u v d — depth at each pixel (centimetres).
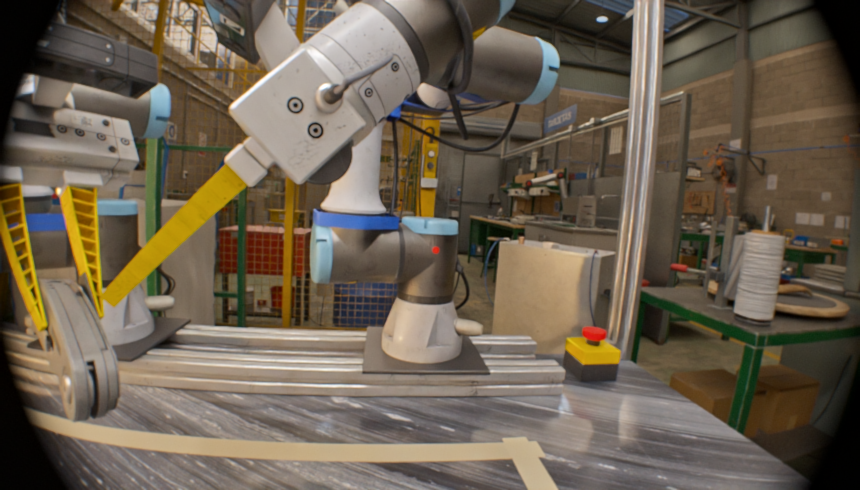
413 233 55.7
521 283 167.3
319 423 46.2
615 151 372.4
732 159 827.7
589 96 1204.8
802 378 136.1
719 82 890.3
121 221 51.5
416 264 55.1
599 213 389.9
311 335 65.3
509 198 672.3
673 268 139.7
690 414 52.6
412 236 55.3
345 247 50.8
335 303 284.2
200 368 50.1
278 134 16.2
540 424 49.5
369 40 20.6
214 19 19.7
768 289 103.6
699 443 45.2
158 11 219.4
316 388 52.6
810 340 103.4
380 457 40.8
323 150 17.1
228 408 47.1
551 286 158.5
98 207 49.0
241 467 36.6
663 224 296.0
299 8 232.3
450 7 22.0
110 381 17.2
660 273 296.5
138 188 170.2
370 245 52.1
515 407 53.6
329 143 17.1
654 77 67.5
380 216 53.0
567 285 154.1
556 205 482.0
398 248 53.7
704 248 919.8
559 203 474.2
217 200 18.2
